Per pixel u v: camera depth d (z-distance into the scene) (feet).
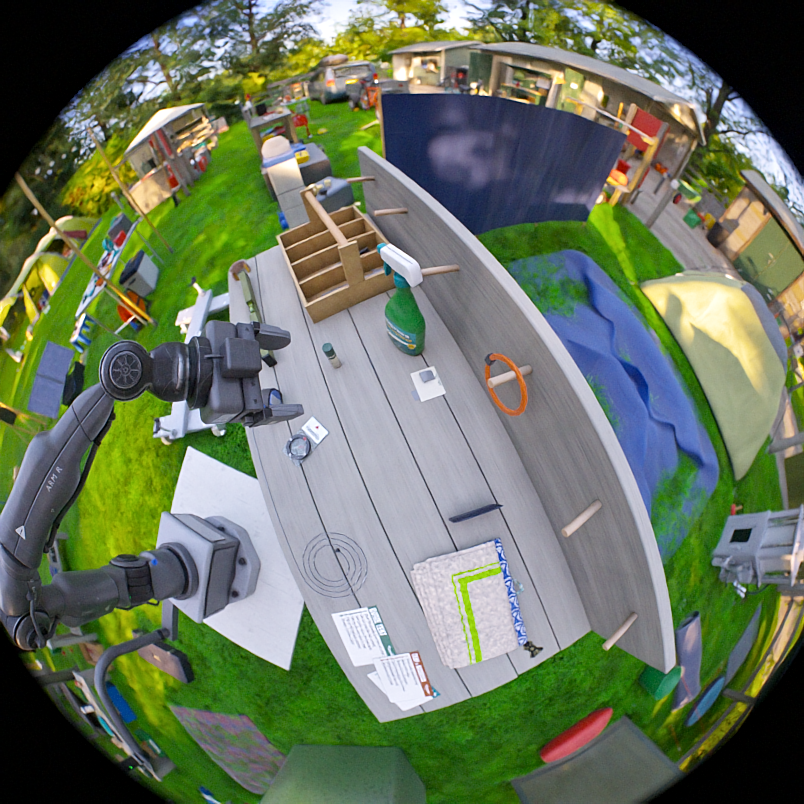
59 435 0.275
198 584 1.214
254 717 2.555
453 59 14.751
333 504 1.771
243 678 2.911
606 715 2.057
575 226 6.358
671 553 3.489
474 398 1.987
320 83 12.281
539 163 3.978
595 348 4.591
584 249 6.059
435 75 18.250
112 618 2.853
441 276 1.798
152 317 5.602
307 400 2.009
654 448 3.972
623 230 6.640
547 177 4.497
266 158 2.601
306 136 10.196
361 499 1.781
